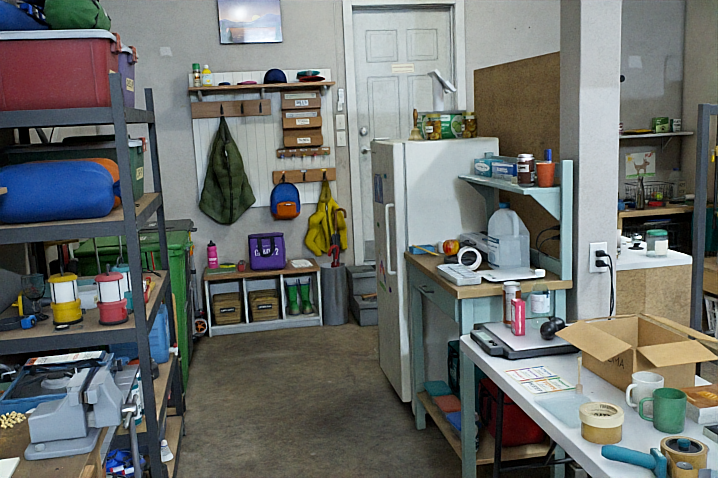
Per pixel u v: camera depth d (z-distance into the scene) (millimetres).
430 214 3384
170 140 5223
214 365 4516
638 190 5341
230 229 5414
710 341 2124
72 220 2428
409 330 3473
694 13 5681
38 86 2334
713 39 5485
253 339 5019
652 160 5964
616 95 2542
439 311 3476
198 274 5427
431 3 5390
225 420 3670
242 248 5455
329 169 5444
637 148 5922
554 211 2604
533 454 2756
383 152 3509
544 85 3019
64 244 3383
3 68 2300
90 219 2431
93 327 2452
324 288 5250
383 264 3720
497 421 2477
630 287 2890
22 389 2040
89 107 2383
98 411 1400
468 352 2437
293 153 5341
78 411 1390
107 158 2846
